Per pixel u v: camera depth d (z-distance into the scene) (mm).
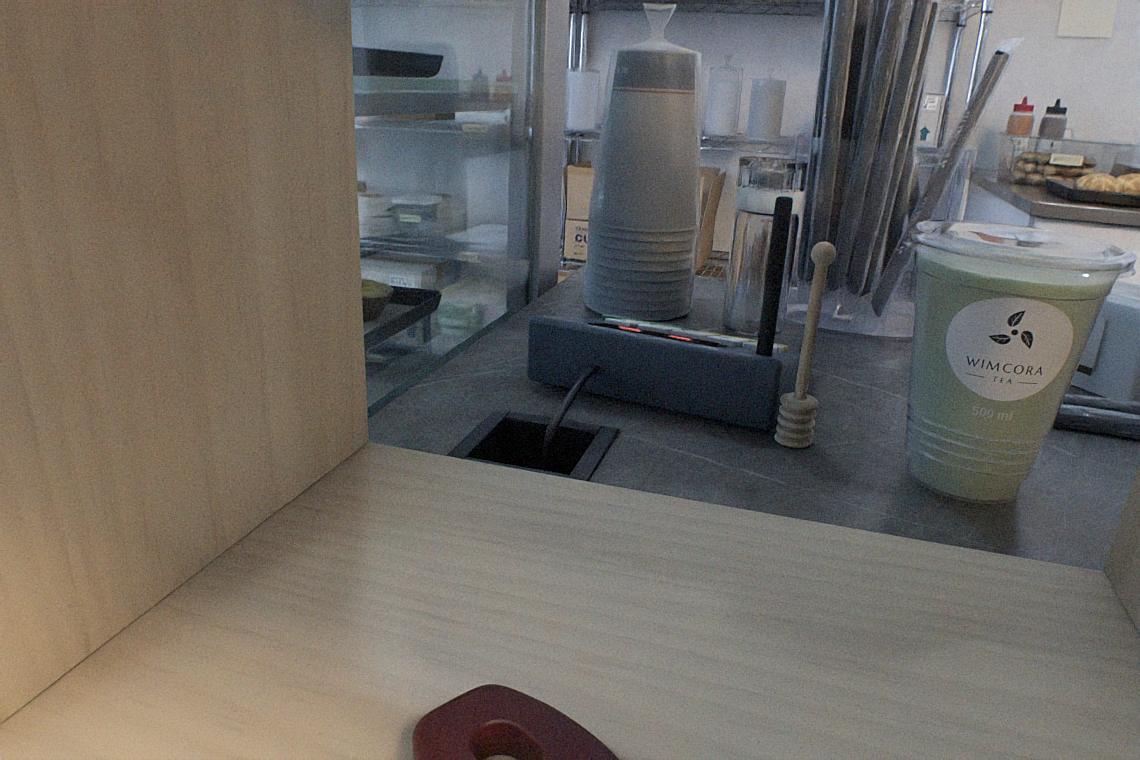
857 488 390
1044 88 2371
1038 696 228
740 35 2576
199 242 248
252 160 266
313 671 227
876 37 595
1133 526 273
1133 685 233
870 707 223
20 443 196
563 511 320
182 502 257
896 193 645
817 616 262
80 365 211
